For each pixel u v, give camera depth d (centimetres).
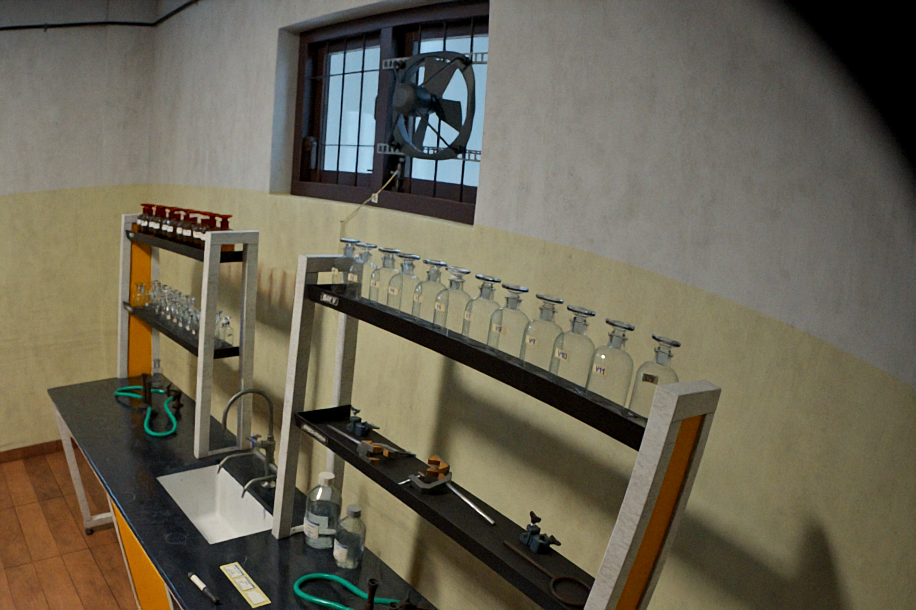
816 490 89.5
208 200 282.8
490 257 150.9
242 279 203.5
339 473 183.2
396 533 215.1
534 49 115.1
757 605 105.3
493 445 167.4
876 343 71.3
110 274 366.3
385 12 162.7
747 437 101.7
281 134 224.7
